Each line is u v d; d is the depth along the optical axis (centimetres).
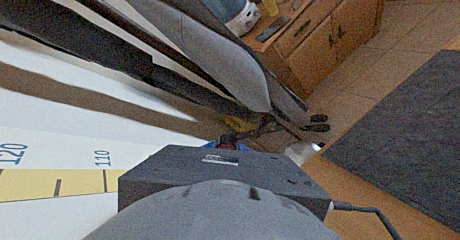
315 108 115.4
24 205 16.2
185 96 63.0
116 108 50.5
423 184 18.1
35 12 26.2
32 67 46.5
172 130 58.3
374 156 21.4
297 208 5.2
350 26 88.5
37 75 43.5
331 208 10.6
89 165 24.5
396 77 94.9
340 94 109.3
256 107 67.9
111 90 64.4
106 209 20.1
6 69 38.2
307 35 78.3
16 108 28.1
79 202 19.2
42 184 18.6
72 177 21.3
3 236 13.6
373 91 98.9
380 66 101.8
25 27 26.5
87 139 29.7
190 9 36.2
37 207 16.6
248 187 6.0
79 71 65.7
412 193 18.3
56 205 17.7
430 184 17.8
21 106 29.2
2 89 30.8
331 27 81.4
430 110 20.0
